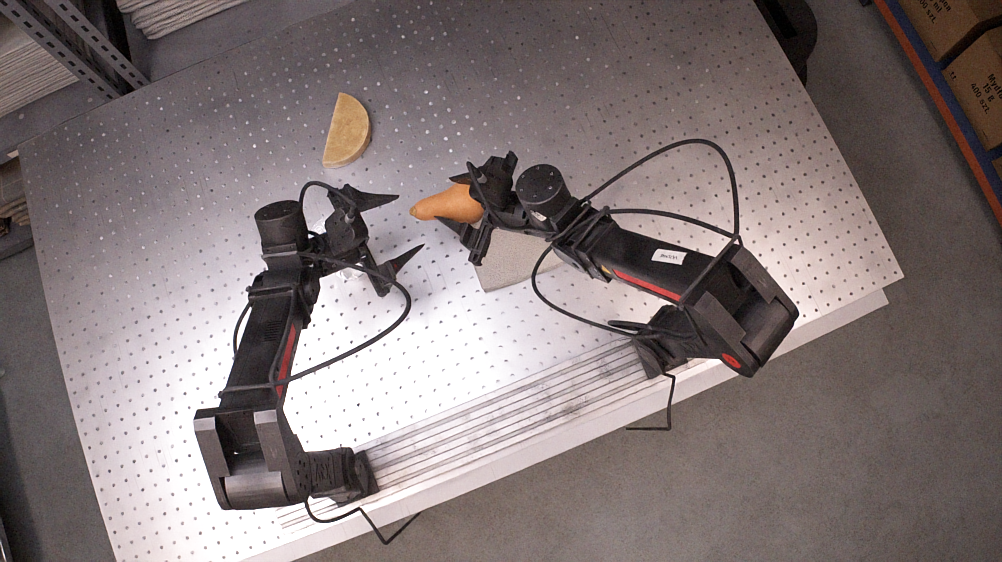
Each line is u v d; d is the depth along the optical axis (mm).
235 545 1018
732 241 659
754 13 1225
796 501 1739
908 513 1727
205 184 1149
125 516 1026
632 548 1716
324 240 882
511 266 1101
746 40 1211
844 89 2004
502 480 1755
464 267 1117
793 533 1721
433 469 1018
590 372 1049
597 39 1209
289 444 631
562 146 1163
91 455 1047
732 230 1131
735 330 652
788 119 1176
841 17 2063
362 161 1157
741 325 669
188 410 1064
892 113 1988
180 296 1106
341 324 1096
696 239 1127
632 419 1066
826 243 1130
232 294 1107
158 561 1011
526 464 1051
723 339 652
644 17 1220
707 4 1228
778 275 1114
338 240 839
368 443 1025
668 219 1135
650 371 1043
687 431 1782
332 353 1086
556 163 1156
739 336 654
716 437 1778
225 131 1171
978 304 1856
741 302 685
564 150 1161
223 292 1107
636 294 1107
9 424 1777
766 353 664
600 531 1726
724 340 652
